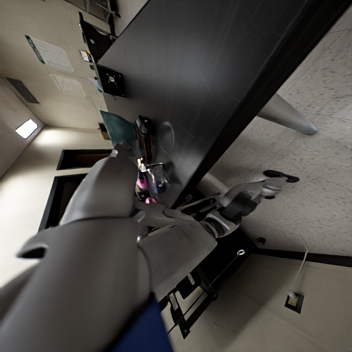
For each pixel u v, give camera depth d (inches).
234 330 19.28
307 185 23.69
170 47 4.70
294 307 18.22
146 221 3.78
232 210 13.17
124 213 2.66
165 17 4.38
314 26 2.12
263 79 2.69
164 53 5.15
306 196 24.43
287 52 2.34
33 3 68.71
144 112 10.16
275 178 22.10
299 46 2.34
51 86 100.11
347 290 17.25
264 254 35.49
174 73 5.03
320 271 22.03
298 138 22.47
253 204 12.52
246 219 40.67
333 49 16.35
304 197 24.77
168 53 4.92
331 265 22.15
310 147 21.51
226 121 3.69
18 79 89.51
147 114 9.69
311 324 15.55
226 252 40.57
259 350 15.51
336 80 16.97
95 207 2.27
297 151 23.23
